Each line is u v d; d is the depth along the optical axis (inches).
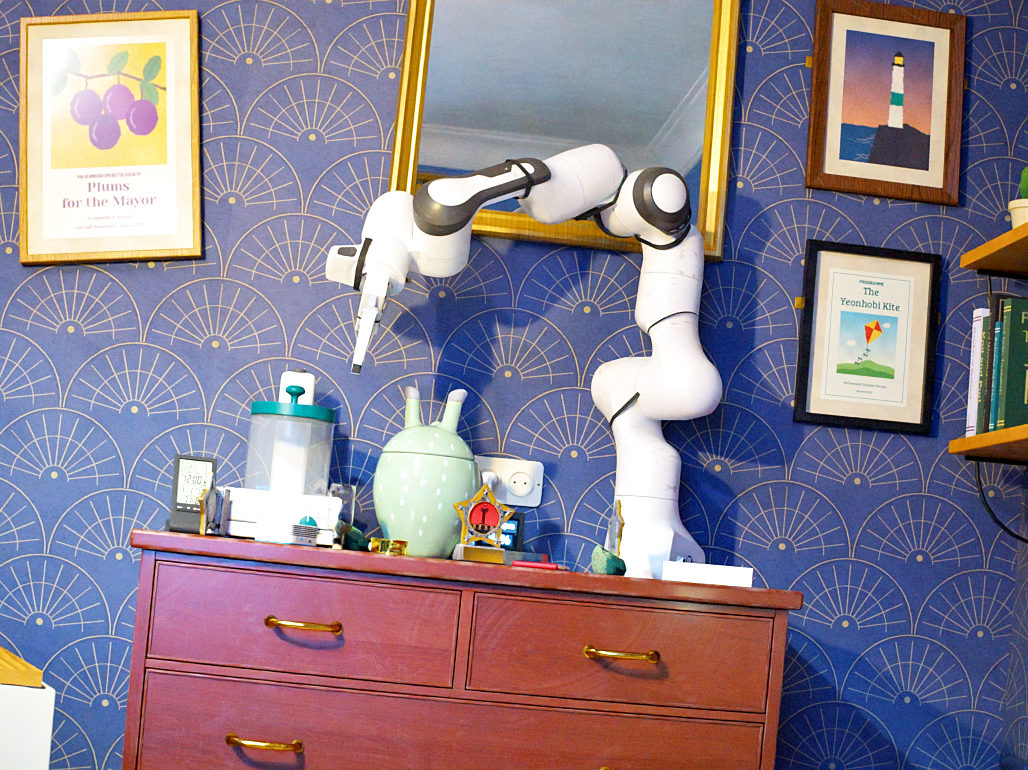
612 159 127.71
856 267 137.69
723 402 136.18
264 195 134.71
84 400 132.05
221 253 134.01
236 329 133.55
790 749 134.02
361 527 132.92
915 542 136.41
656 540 126.06
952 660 135.77
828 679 134.80
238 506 118.24
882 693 135.05
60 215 132.08
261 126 135.21
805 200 138.30
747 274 137.31
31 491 131.05
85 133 132.84
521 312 135.52
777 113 138.80
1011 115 140.52
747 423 136.18
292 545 111.77
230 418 132.87
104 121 133.05
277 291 134.09
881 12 139.61
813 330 136.90
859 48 139.46
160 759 110.48
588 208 127.69
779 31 139.48
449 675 112.57
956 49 139.86
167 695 110.92
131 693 110.66
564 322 135.73
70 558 130.82
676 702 113.62
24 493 130.99
